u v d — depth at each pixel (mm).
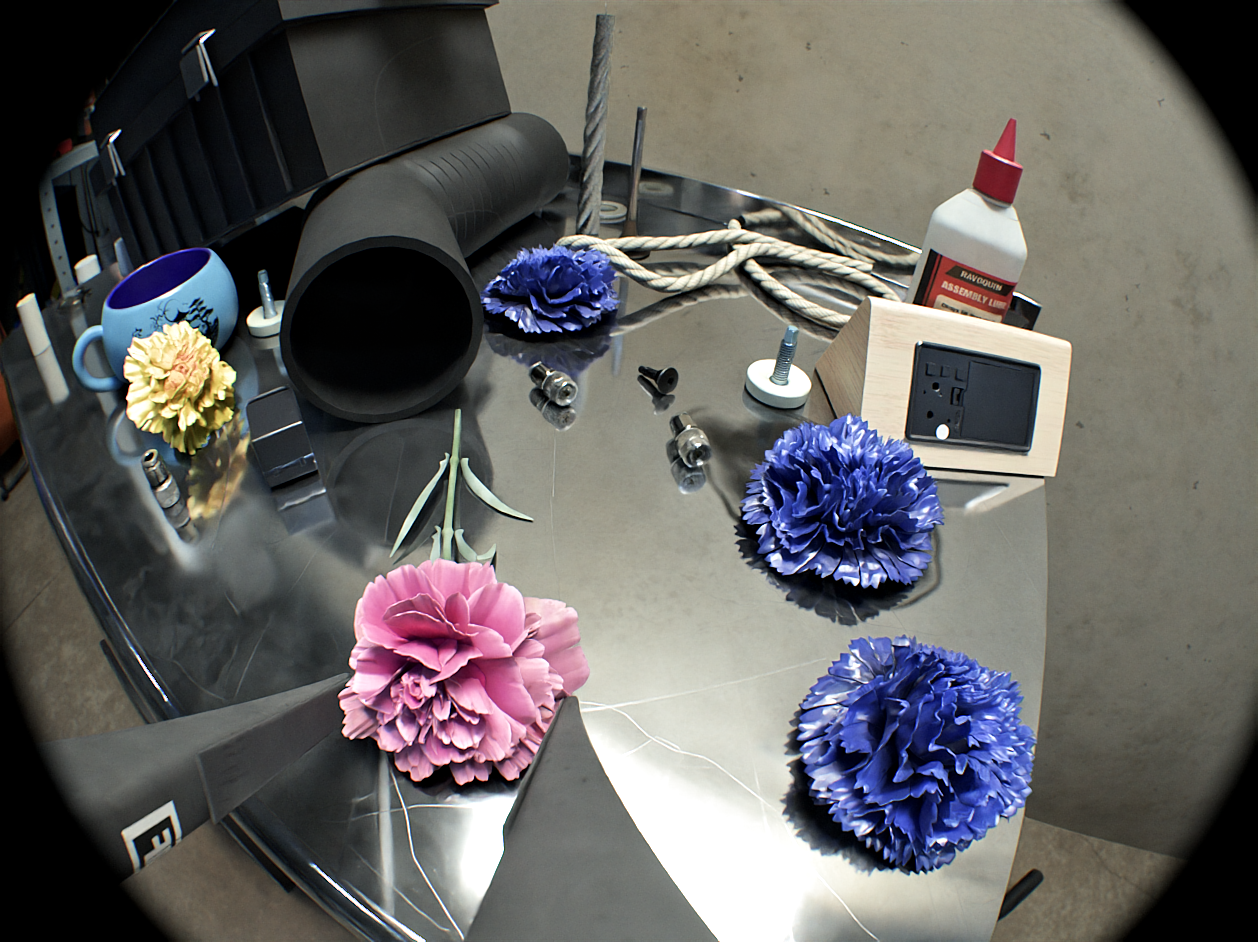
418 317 347
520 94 613
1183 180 320
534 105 615
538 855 75
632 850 79
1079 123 357
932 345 290
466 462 266
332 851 140
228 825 448
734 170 564
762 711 198
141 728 86
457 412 297
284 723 123
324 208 277
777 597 237
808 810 171
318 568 220
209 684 171
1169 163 321
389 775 164
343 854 140
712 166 572
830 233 508
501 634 159
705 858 157
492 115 428
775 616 230
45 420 258
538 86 597
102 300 386
